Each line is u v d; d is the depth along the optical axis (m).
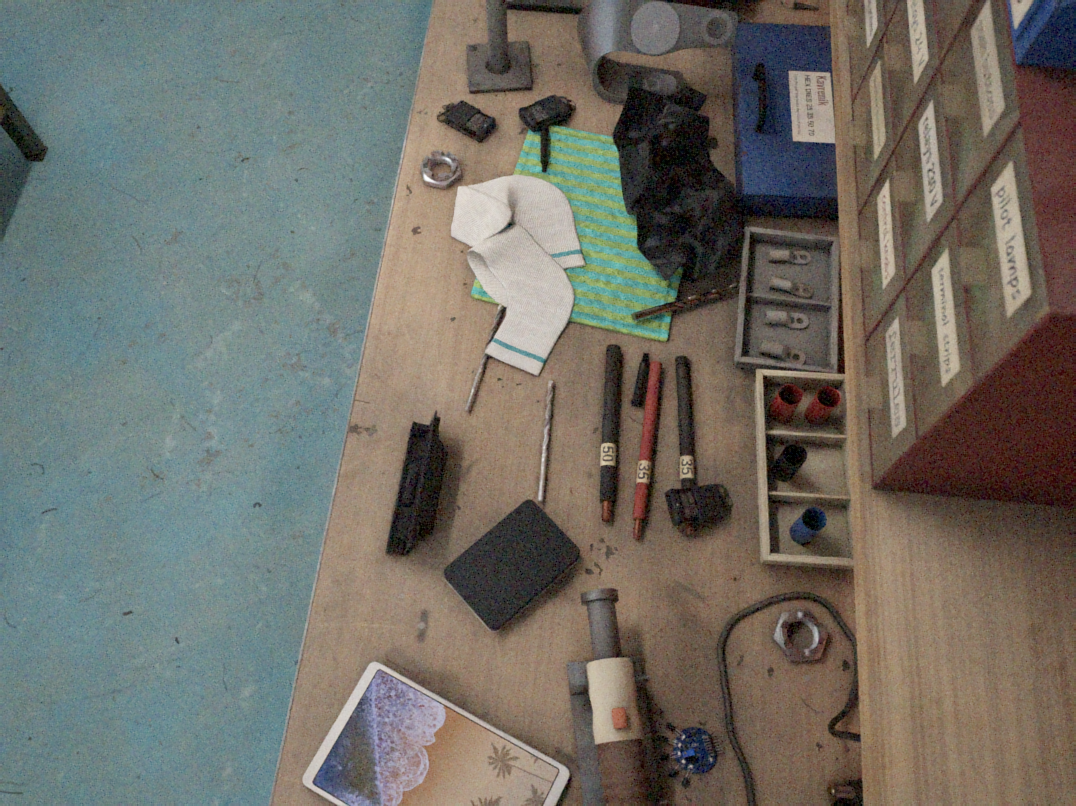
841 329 1.016
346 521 0.931
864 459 0.610
